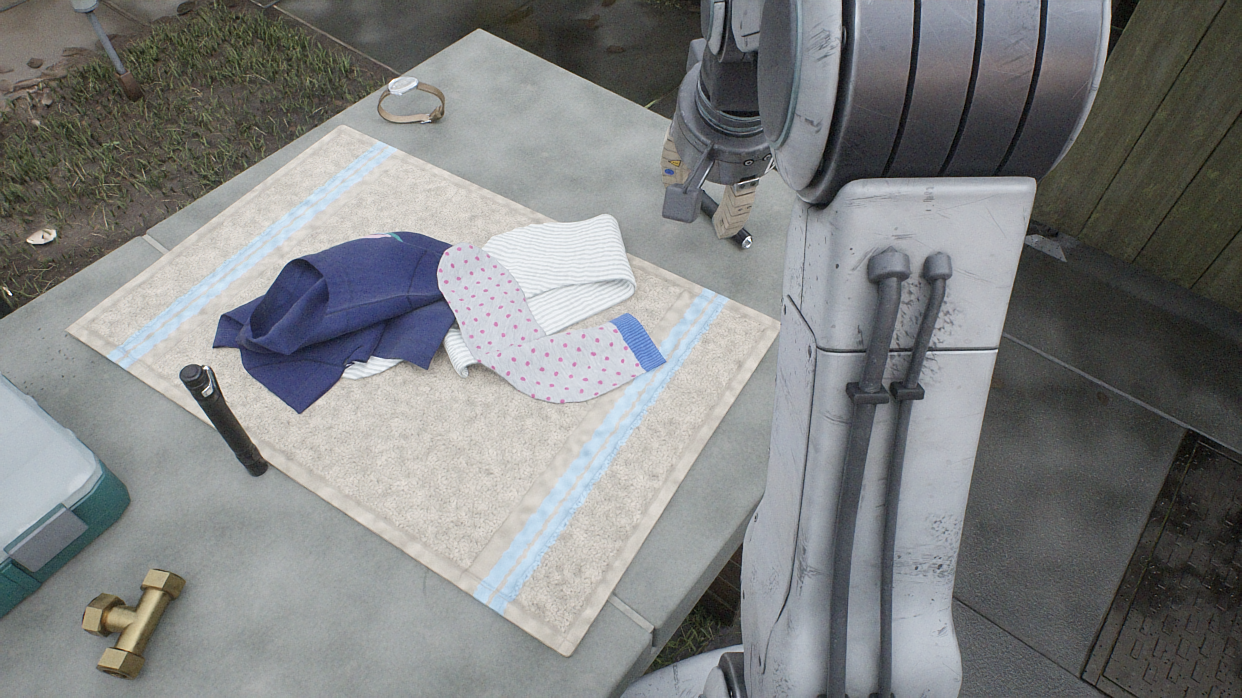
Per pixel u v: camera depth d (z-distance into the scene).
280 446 0.612
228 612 0.539
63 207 1.938
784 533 0.323
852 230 0.246
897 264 0.245
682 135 0.602
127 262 0.731
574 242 0.730
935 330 0.262
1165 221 1.657
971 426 0.277
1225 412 1.602
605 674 0.517
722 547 0.573
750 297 0.711
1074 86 0.222
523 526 0.573
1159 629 1.342
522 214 0.766
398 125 0.853
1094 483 1.504
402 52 2.338
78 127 2.122
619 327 0.667
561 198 0.786
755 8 0.396
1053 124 0.228
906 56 0.218
